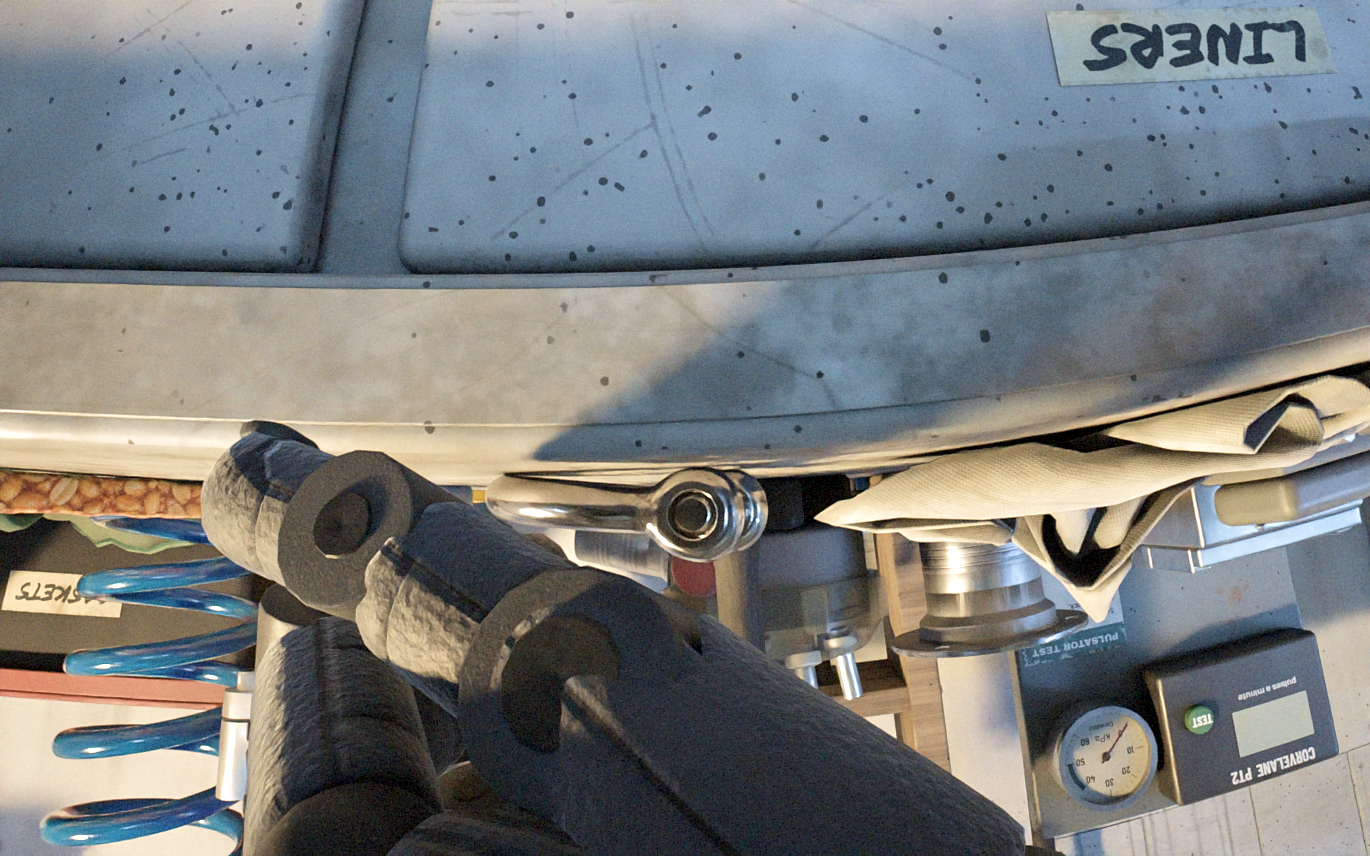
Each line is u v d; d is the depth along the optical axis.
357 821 0.054
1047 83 0.219
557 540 0.631
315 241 0.180
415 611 0.071
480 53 0.201
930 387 0.146
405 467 0.085
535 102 0.196
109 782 0.461
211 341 0.129
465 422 0.131
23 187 0.161
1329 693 0.629
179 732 0.241
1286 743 0.459
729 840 0.051
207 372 0.126
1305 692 0.477
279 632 0.082
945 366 0.149
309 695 0.070
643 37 0.210
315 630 0.082
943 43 0.221
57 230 0.158
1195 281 0.163
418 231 0.176
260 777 0.060
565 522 0.158
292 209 0.174
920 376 0.147
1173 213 0.205
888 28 0.221
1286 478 0.343
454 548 0.077
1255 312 0.161
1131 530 0.248
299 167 0.179
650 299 0.148
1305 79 0.231
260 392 0.126
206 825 0.263
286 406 0.126
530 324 0.142
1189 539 0.454
